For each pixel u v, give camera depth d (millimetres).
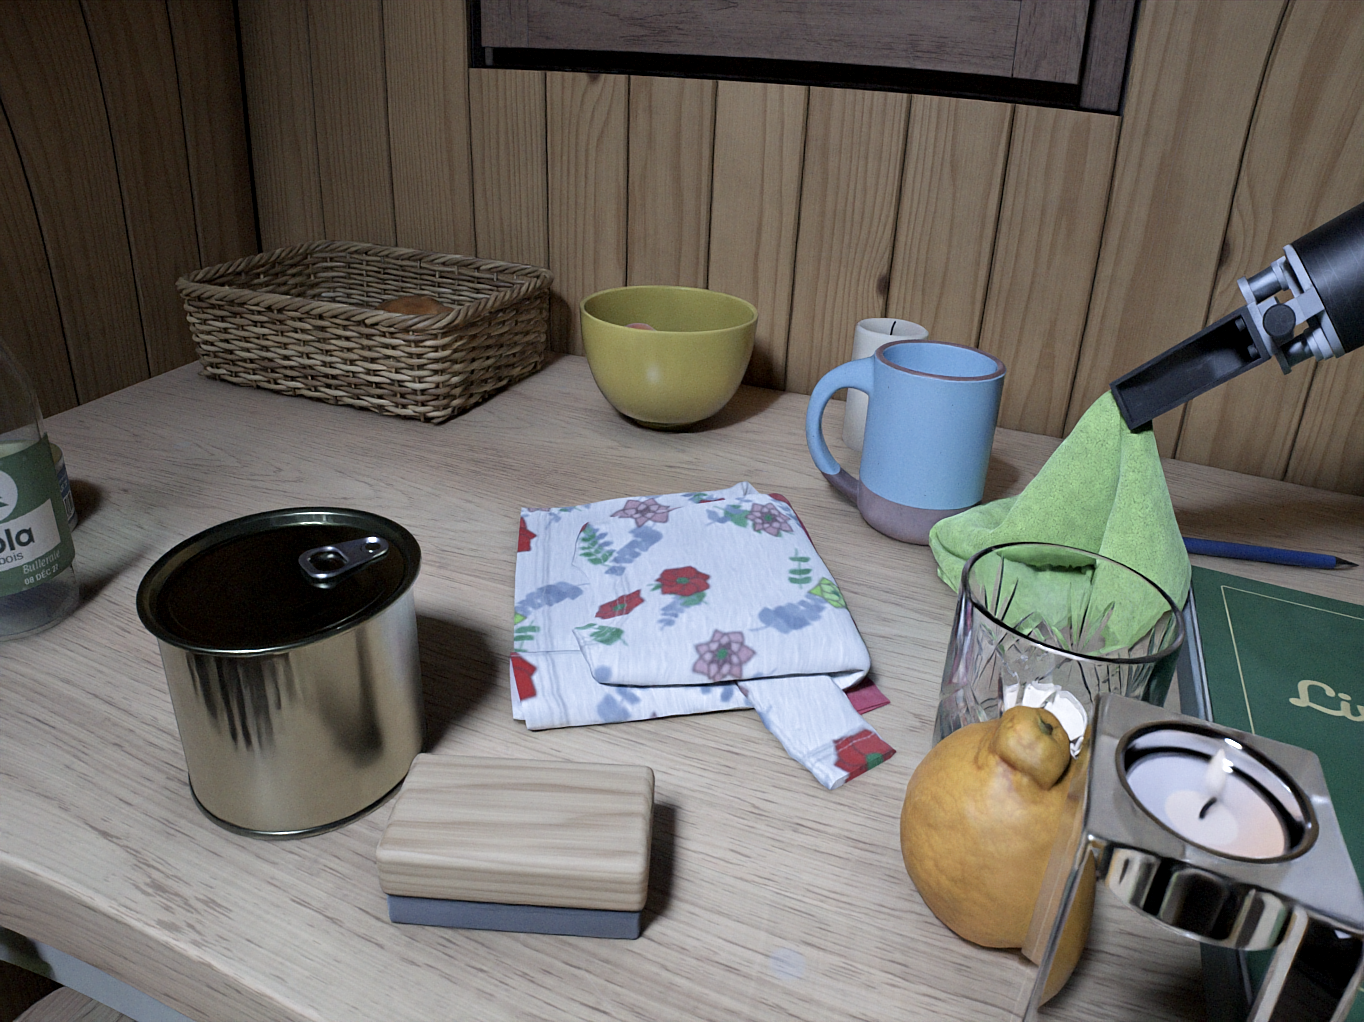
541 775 327
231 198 960
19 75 732
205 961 288
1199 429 721
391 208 932
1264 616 465
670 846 345
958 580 511
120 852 324
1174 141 654
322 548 367
